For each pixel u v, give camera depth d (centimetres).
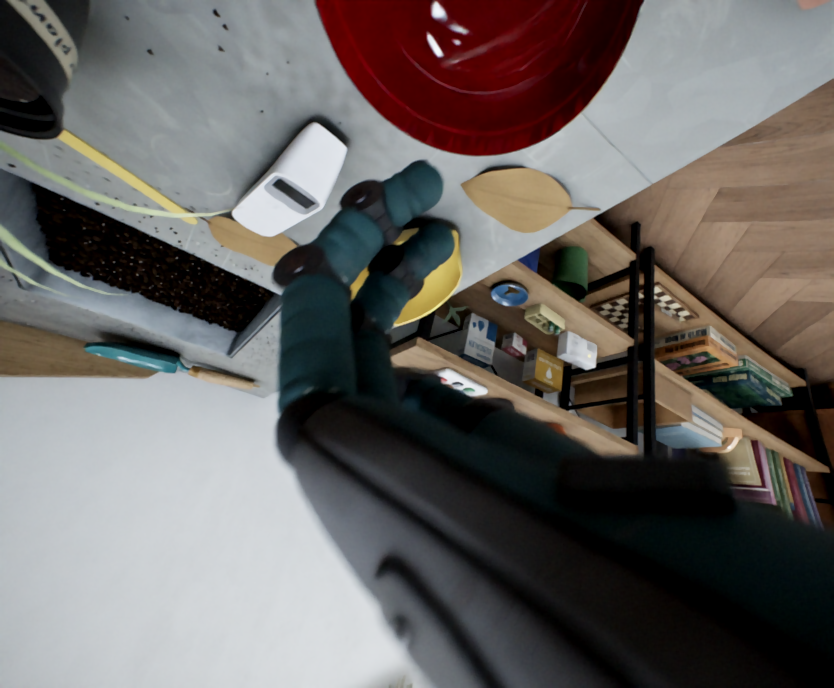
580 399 163.6
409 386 11.5
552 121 19.9
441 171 32.1
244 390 100.4
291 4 24.7
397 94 21.0
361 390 9.7
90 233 60.3
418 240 11.9
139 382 92.5
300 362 8.2
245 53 27.6
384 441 5.4
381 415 5.9
